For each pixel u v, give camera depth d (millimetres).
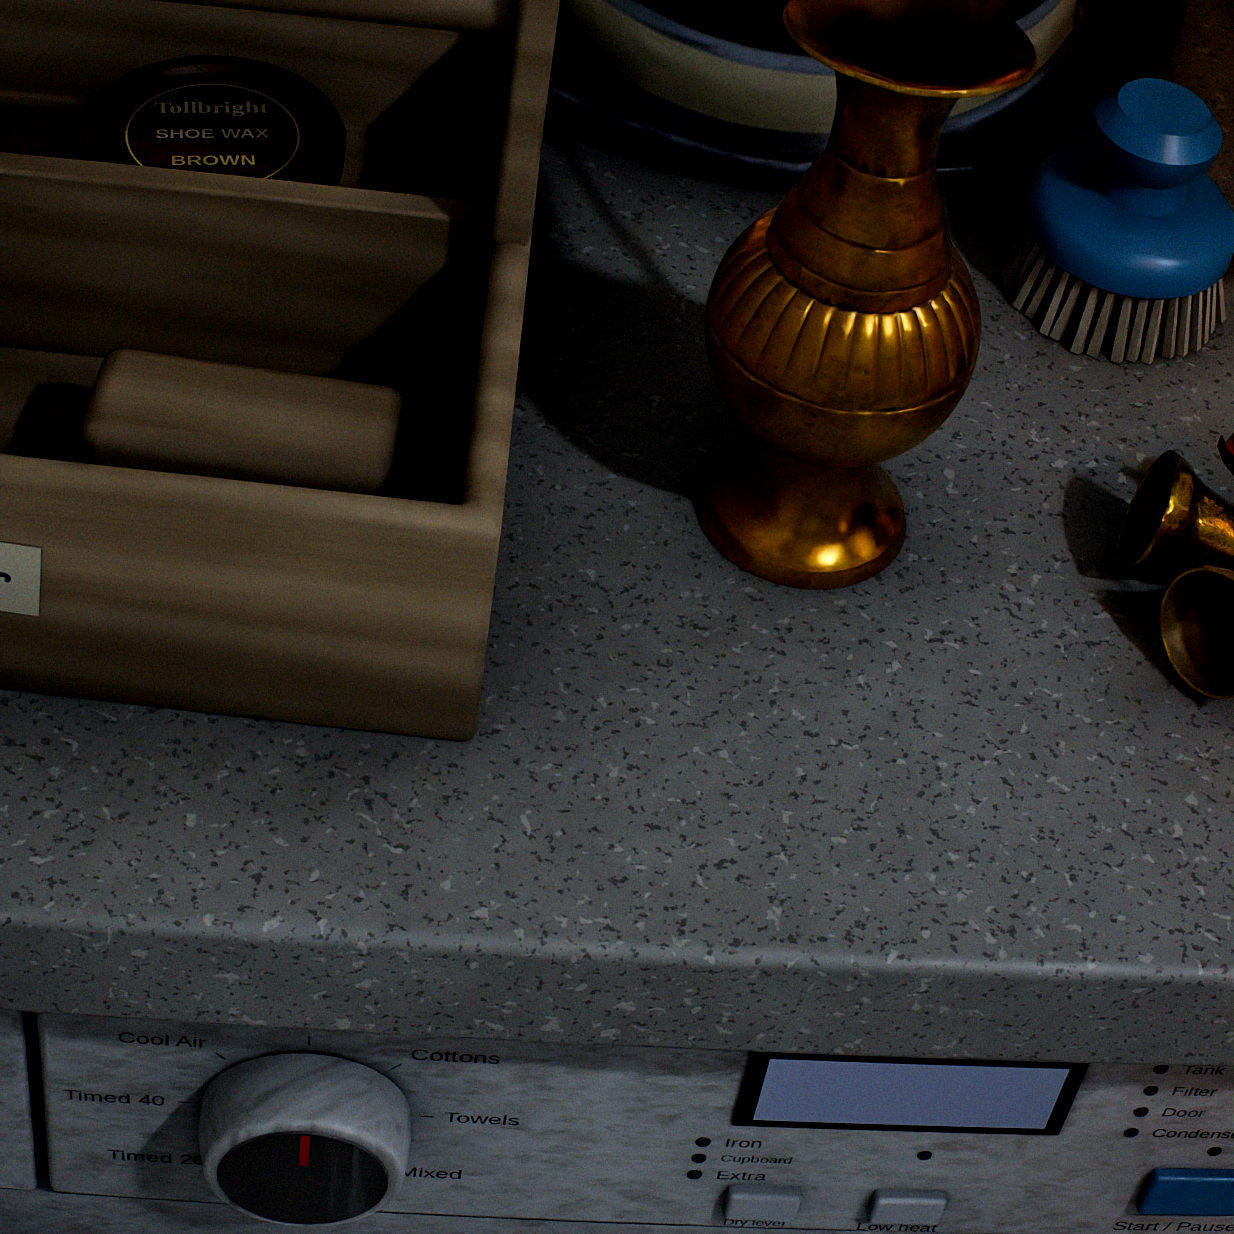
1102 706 710
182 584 642
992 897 665
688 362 779
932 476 760
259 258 715
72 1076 737
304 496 626
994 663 716
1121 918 665
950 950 653
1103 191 790
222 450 673
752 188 835
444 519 627
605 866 658
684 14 830
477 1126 757
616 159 837
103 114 762
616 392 767
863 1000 657
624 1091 746
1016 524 751
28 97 813
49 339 737
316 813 658
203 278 721
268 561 636
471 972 645
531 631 705
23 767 657
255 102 775
